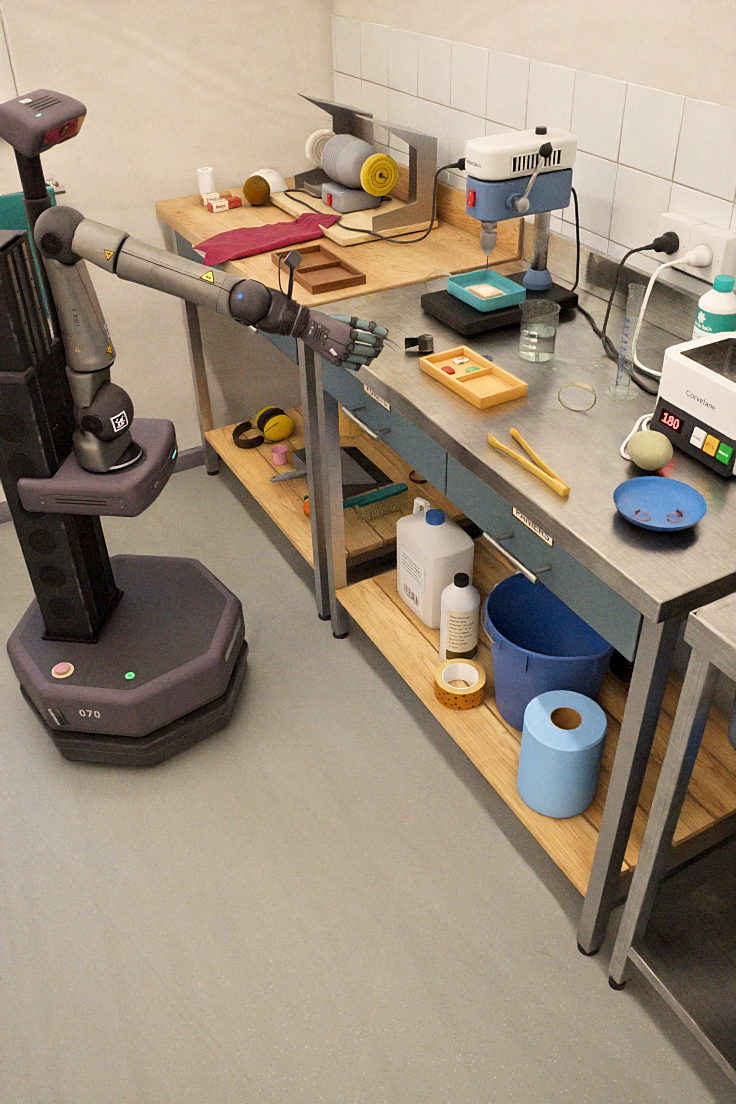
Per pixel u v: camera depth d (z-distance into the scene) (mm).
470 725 2005
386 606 2326
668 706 2031
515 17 1956
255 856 1957
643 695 1334
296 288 2064
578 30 1808
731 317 1571
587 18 1777
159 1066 1613
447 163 2347
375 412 1834
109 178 2575
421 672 2138
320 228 2341
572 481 1414
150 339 2887
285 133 2744
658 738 1960
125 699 1984
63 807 2069
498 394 1600
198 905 1867
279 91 2669
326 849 1966
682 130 1660
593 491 1391
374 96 2553
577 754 1692
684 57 1607
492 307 1839
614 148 1823
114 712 2004
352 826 2011
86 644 2117
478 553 2488
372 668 2397
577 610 1416
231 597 2237
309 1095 1569
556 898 1857
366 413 1873
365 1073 1596
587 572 1362
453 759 2151
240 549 2818
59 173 2505
